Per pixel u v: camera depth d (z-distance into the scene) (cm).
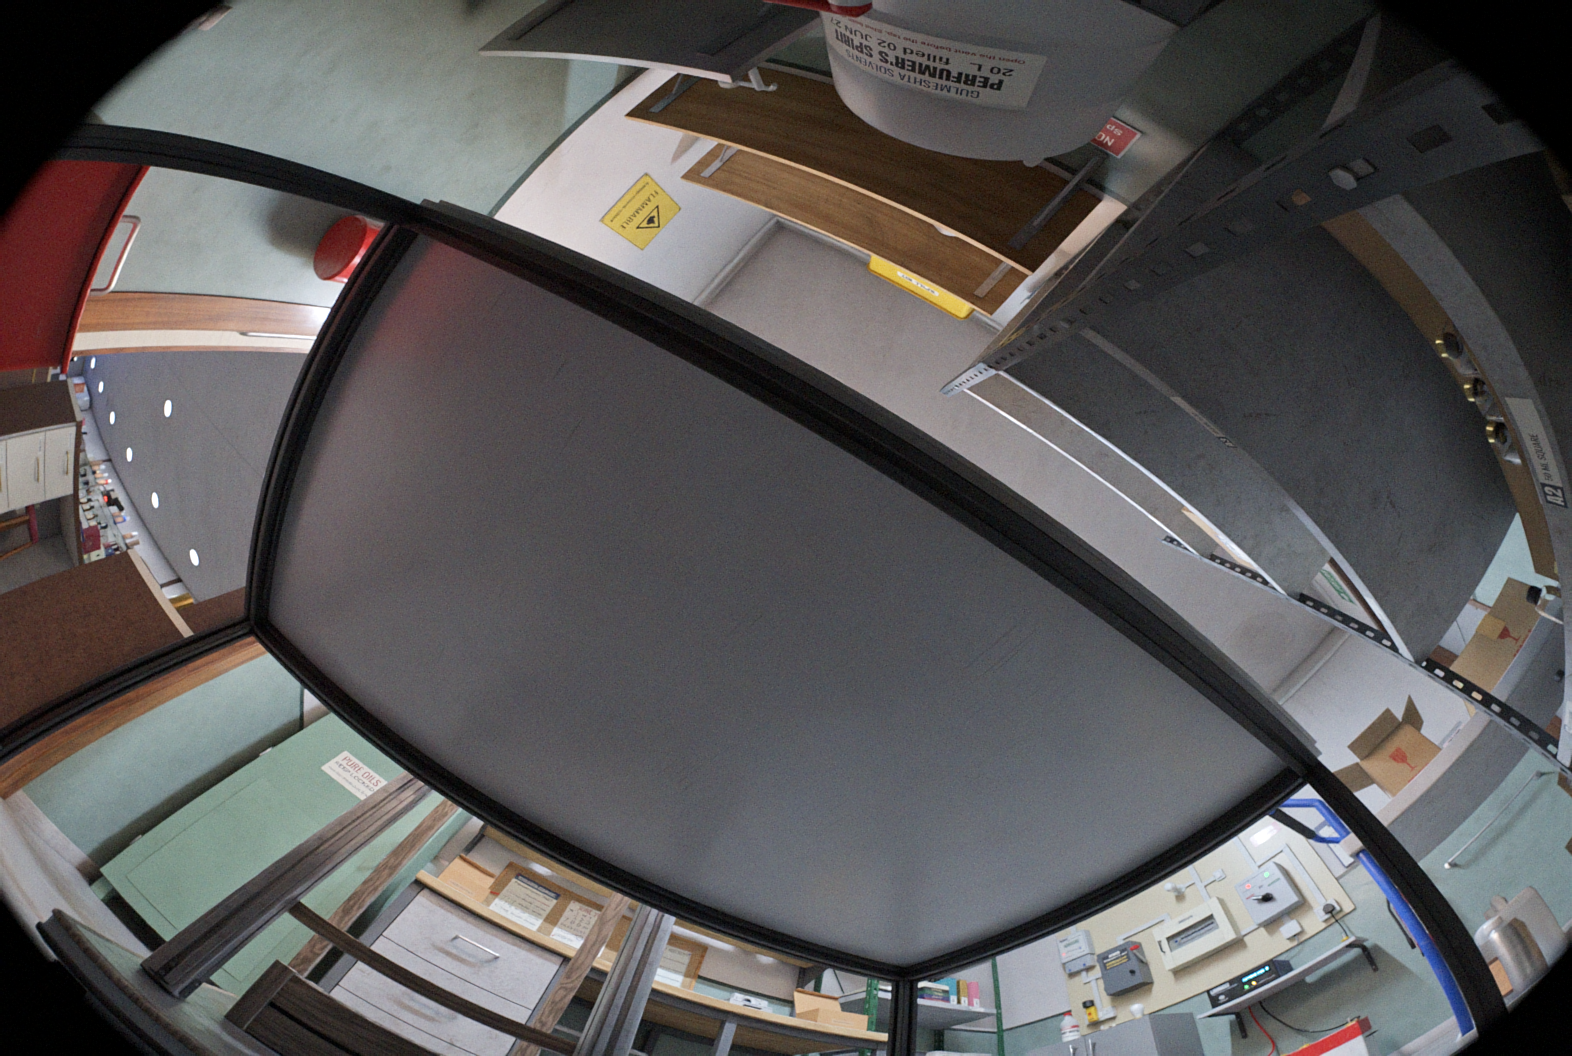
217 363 240.0
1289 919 109.9
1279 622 211.9
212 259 33.4
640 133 84.0
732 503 40.1
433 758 55.5
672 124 70.9
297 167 17.1
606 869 56.3
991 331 192.3
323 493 45.2
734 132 70.9
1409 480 42.3
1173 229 22.5
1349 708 168.2
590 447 40.1
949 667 42.3
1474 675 43.2
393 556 46.1
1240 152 32.5
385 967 31.0
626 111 73.6
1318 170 9.1
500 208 77.3
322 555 47.8
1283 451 45.2
